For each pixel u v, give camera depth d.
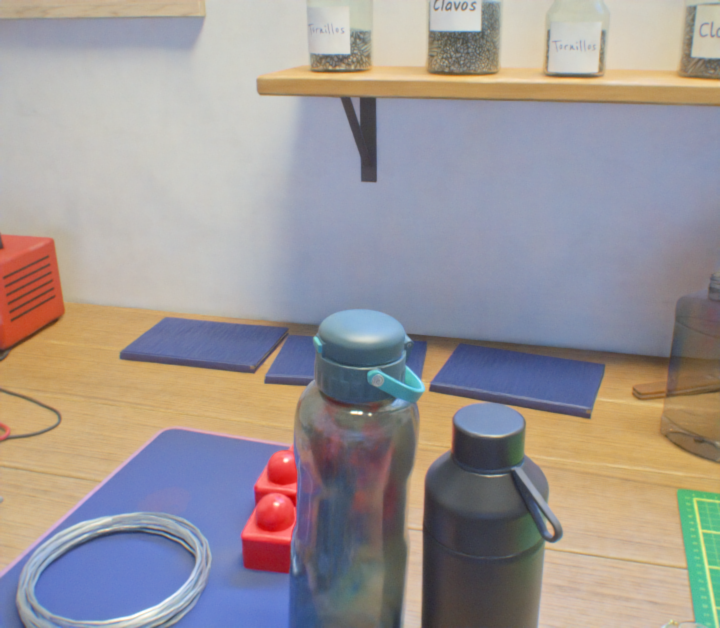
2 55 1.166
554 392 0.946
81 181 1.205
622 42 0.953
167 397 0.969
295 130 1.094
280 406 0.945
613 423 0.899
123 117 1.152
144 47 1.107
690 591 0.642
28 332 1.126
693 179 0.986
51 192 1.225
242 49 1.073
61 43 1.136
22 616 0.610
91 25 1.116
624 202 1.016
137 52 1.112
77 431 0.894
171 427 0.893
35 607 0.613
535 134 1.015
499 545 0.485
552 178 1.029
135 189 1.187
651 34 0.942
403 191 1.085
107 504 0.758
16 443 0.870
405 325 1.152
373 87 0.886
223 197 1.155
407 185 1.080
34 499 0.772
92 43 1.124
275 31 1.054
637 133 0.984
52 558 0.675
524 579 0.501
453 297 1.119
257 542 0.658
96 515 0.741
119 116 1.153
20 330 1.109
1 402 0.960
